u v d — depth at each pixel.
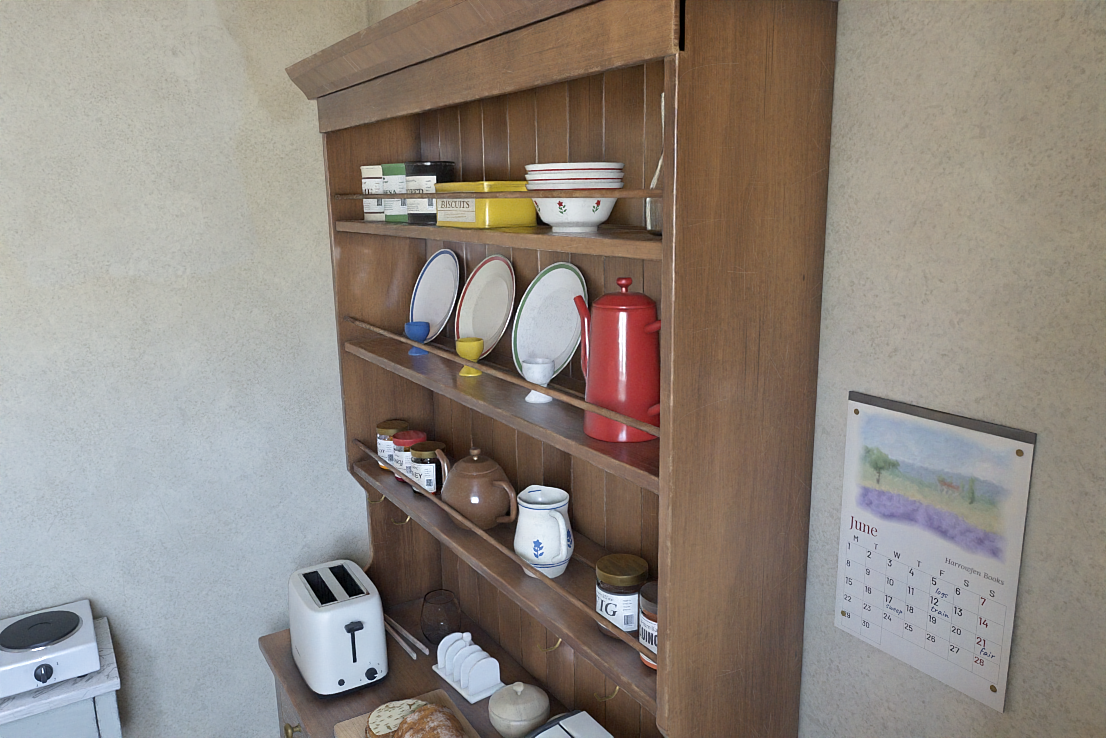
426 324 1.613
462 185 1.257
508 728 1.458
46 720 1.653
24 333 1.776
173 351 1.943
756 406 0.924
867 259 0.913
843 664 1.017
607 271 1.277
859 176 0.908
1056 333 0.753
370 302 1.804
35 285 1.771
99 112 1.779
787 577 1.007
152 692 2.054
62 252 1.787
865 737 1.003
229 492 2.070
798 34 0.859
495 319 1.545
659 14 0.785
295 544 2.188
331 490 2.216
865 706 0.997
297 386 2.117
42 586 1.880
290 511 2.165
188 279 1.933
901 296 0.883
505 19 1.000
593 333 1.038
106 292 1.846
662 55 0.791
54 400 1.828
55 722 1.663
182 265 1.921
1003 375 0.800
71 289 1.809
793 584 1.016
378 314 1.819
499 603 1.764
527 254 1.475
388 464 1.665
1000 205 0.781
